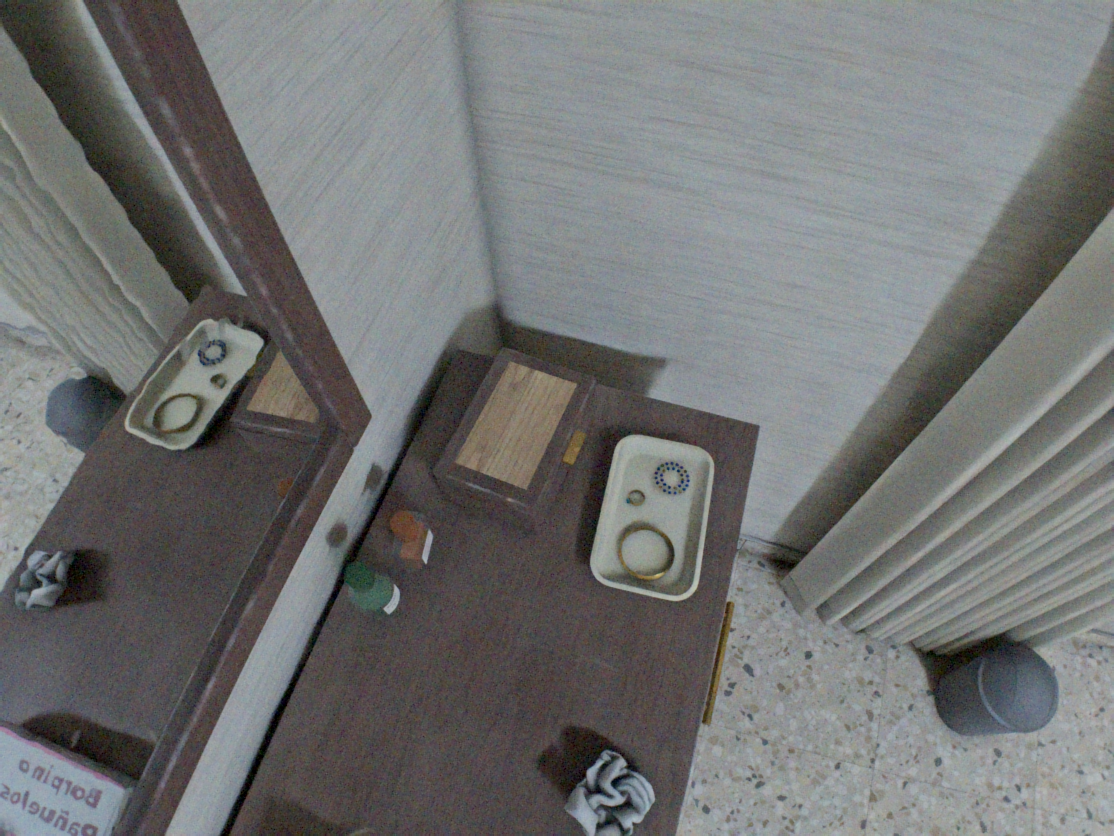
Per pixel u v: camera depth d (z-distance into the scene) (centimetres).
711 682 86.5
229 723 64.4
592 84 75.0
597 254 98.2
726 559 81.2
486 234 101.4
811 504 142.0
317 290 61.1
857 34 61.0
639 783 66.6
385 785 68.8
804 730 148.8
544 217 95.2
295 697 73.4
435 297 88.6
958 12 55.9
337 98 55.6
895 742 146.7
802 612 158.0
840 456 123.3
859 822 138.4
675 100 73.6
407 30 63.1
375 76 60.2
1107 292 62.1
